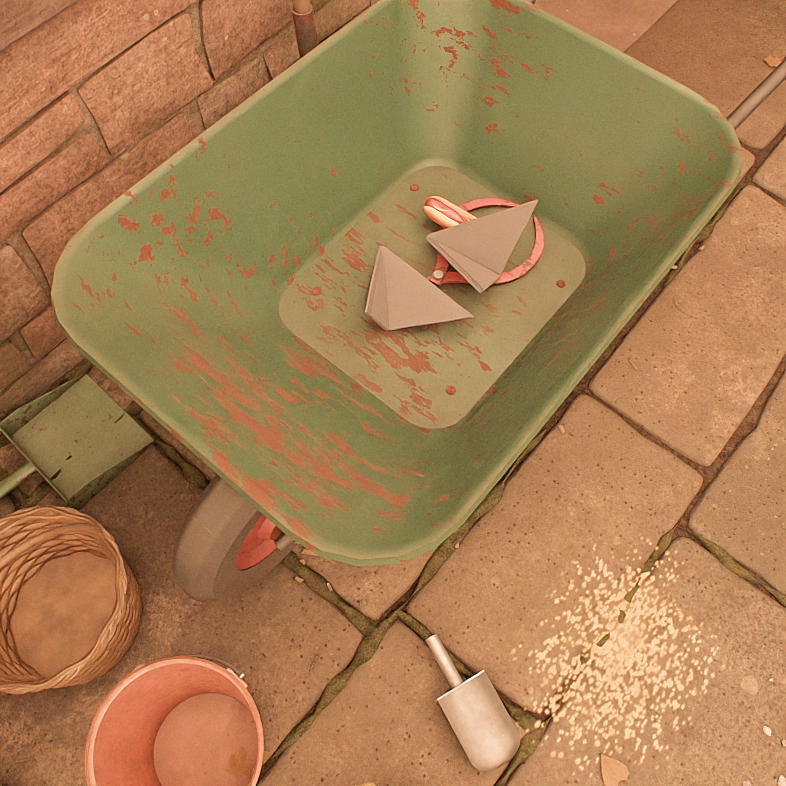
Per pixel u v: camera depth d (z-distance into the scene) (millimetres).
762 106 1957
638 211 1186
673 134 1120
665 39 2070
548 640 1337
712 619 1359
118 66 1183
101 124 1234
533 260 1262
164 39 1221
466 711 1279
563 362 930
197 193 1052
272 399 988
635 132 1154
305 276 1251
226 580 1187
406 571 1394
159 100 1302
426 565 1397
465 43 1244
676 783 1235
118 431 1503
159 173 1002
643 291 928
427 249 1280
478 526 1436
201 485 1456
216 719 1266
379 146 1279
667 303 1668
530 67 1206
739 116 1258
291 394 1026
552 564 1402
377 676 1307
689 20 2110
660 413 1548
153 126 1343
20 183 1176
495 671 1315
